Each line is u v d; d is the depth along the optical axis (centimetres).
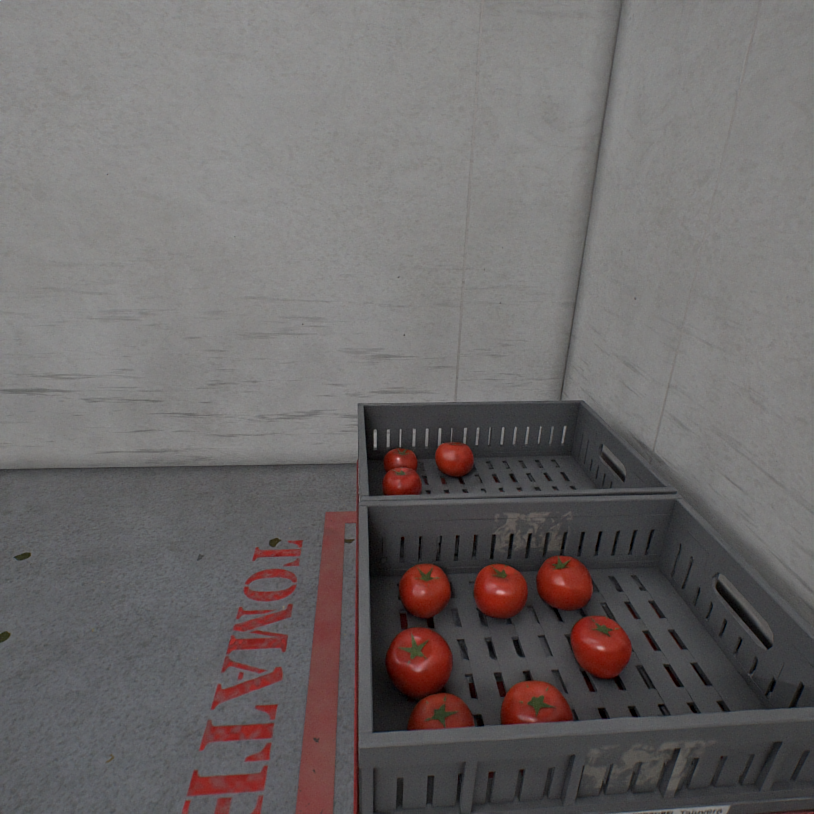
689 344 75.9
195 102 95.3
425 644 50.9
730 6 67.0
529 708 45.4
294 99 96.4
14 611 82.3
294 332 113.5
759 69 62.2
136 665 73.9
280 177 101.3
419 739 36.7
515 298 114.4
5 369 111.7
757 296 62.8
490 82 97.8
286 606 84.7
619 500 65.3
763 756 41.4
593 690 54.4
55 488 114.1
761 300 62.2
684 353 77.1
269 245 106.1
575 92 99.6
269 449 124.1
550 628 60.0
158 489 114.8
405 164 102.2
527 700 46.2
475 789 40.1
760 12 62.0
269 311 111.3
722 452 69.2
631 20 91.3
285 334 113.5
